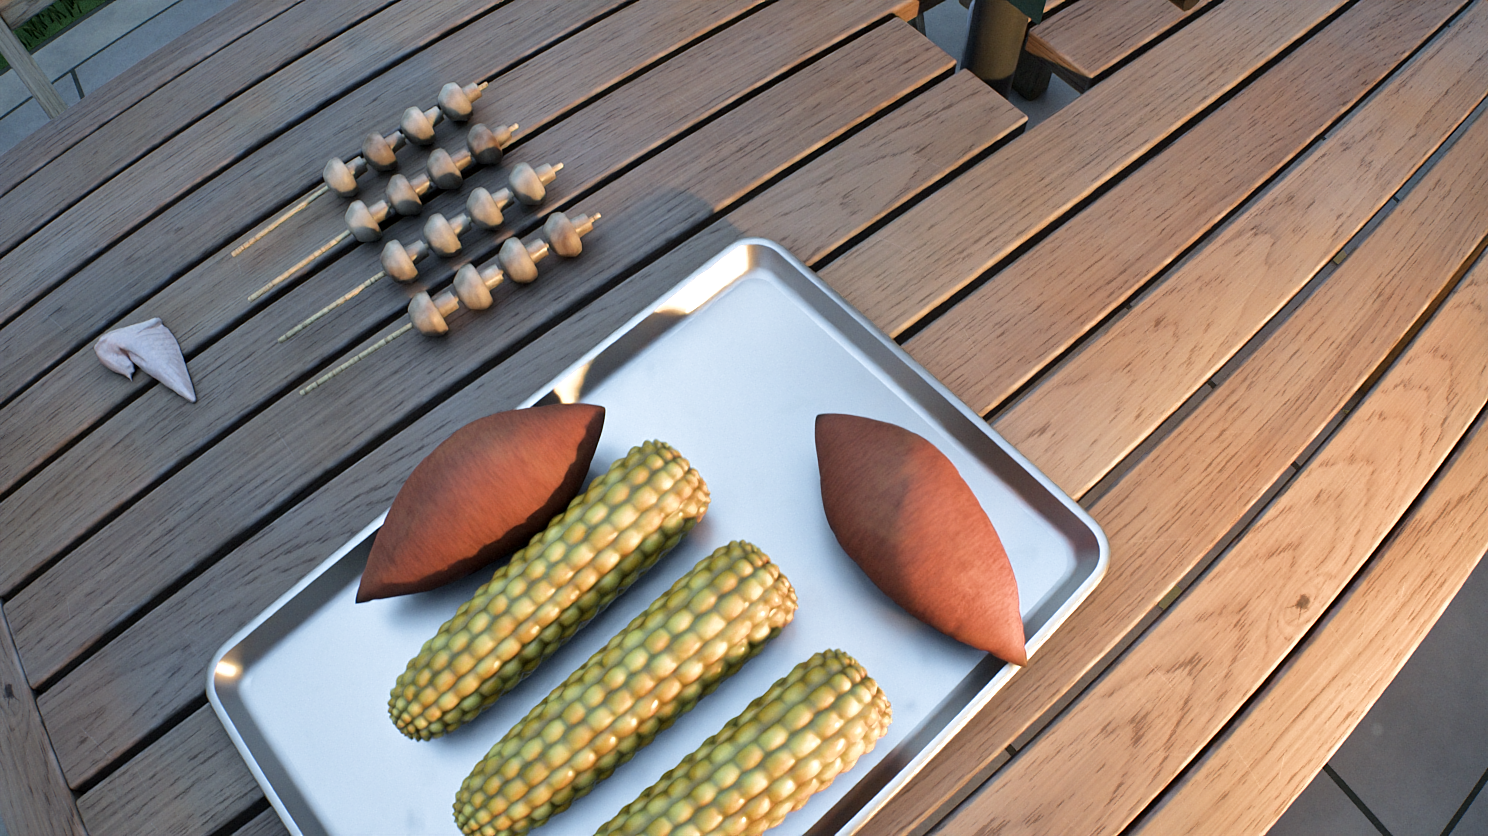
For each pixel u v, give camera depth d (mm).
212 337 538
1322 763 410
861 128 602
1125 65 615
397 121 608
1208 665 434
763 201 566
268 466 496
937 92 603
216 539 477
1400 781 1062
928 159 578
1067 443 489
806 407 501
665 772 396
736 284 537
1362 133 587
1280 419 492
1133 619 447
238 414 512
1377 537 459
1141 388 503
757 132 590
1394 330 516
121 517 483
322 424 506
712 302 532
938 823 416
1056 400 501
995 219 555
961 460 485
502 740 402
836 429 446
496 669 406
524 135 599
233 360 528
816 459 488
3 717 430
